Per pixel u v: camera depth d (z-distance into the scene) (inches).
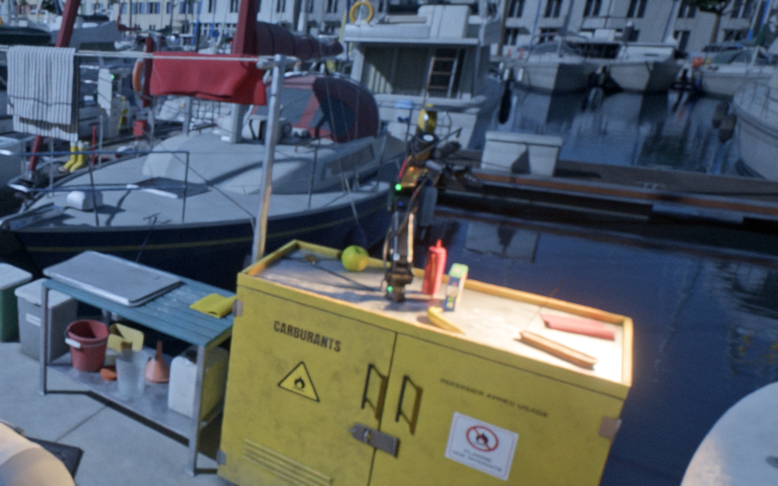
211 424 119.31
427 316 81.86
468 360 74.96
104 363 128.07
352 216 251.49
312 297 86.55
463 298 88.69
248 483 99.15
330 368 86.66
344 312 83.94
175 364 110.08
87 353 123.06
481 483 76.45
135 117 440.63
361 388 84.26
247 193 247.32
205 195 241.00
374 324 81.59
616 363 71.70
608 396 66.61
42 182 299.00
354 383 84.78
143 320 107.07
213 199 235.75
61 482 62.57
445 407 77.63
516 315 83.58
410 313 83.69
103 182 258.33
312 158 266.52
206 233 206.43
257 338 93.41
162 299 115.45
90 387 119.44
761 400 65.97
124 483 103.48
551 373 69.62
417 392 79.53
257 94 104.36
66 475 64.77
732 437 61.62
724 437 61.97
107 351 132.85
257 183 250.66
